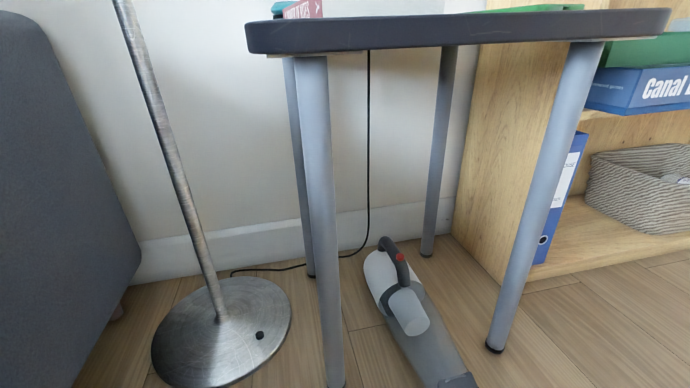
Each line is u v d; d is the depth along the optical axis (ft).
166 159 1.523
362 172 2.567
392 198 2.753
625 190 2.549
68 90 1.695
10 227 1.228
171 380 1.768
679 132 3.052
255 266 2.693
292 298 2.345
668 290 2.279
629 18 0.914
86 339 1.564
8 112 1.292
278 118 2.218
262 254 2.675
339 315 1.445
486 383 1.727
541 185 1.350
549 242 2.145
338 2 0.894
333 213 1.177
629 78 1.487
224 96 2.075
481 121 2.334
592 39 0.973
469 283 2.417
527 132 1.916
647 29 0.943
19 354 1.192
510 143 2.070
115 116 1.990
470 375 1.512
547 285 2.368
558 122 1.222
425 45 0.825
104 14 1.746
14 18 1.423
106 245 1.838
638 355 1.840
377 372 1.806
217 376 1.776
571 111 1.184
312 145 1.022
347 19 0.756
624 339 1.937
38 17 1.691
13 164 1.281
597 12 0.884
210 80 2.013
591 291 2.298
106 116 1.979
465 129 2.590
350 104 2.284
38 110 1.456
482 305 2.219
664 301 2.190
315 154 1.037
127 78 1.910
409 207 2.798
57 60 1.660
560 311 2.146
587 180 2.913
